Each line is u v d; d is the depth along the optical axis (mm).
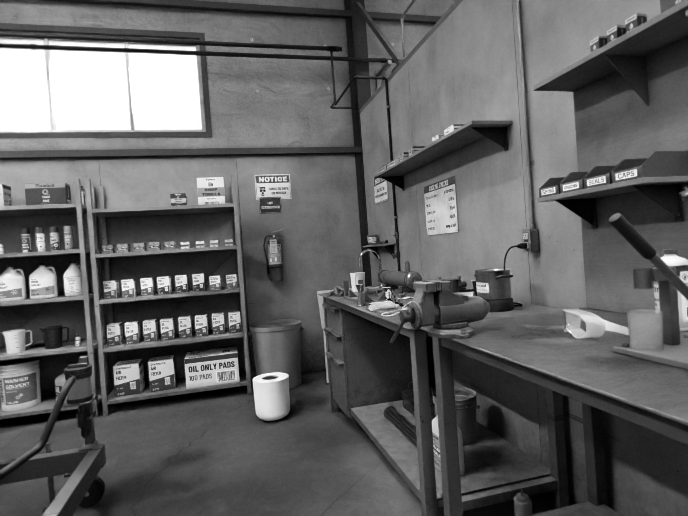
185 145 4295
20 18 3962
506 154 2235
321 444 2859
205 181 4002
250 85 4458
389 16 4752
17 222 3947
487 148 2389
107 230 4124
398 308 2278
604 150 1639
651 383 856
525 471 2001
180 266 4279
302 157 4570
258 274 4458
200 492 2371
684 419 686
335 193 4654
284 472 2525
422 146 2922
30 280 3669
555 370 982
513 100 2152
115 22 4147
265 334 4010
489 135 2200
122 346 3759
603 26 1630
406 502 2143
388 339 3032
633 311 1570
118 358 4144
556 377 951
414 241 3402
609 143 1616
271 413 3278
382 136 3902
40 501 2395
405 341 3062
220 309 4368
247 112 4444
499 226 2335
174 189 4267
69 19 4053
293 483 2396
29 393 3678
